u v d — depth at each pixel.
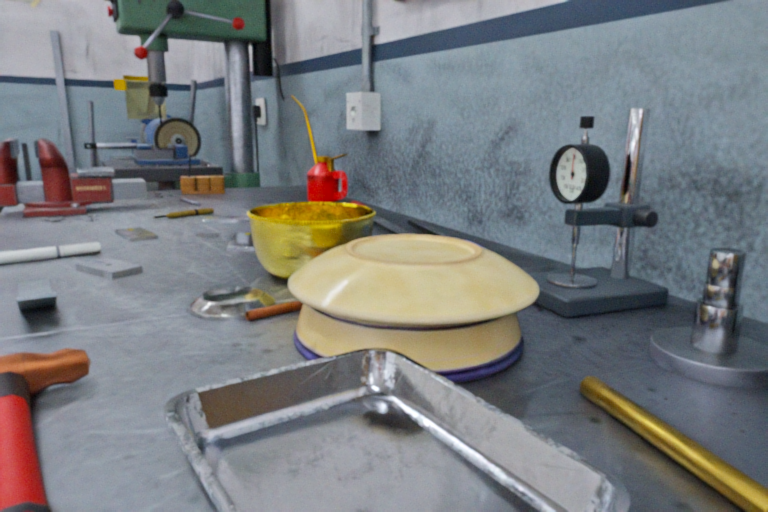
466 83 0.962
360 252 0.494
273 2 1.768
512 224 0.892
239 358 0.469
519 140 0.862
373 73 1.246
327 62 1.455
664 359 0.462
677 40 0.630
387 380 0.407
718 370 0.433
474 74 0.941
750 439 0.364
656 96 0.658
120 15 1.490
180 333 0.521
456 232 1.000
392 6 1.150
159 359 0.465
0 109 2.698
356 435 0.355
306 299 0.443
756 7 0.559
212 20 1.586
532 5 0.814
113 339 0.505
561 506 0.286
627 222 0.617
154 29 1.529
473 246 0.506
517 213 0.880
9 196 1.083
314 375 0.388
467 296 0.422
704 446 0.354
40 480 0.285
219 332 0.524
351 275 0.443
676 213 0.649
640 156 0.611
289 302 0.579
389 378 0.407
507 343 0.457
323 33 1.460
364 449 0.340
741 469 0.332
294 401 0.380
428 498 0.298
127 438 0.353
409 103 1.127
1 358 0.390
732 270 0.446
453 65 0.989
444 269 0.443
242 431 0.356
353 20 1.306
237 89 1.692
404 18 1.114
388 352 0.409
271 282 0.683
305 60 1.585
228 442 0.346
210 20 1.583
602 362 0.472
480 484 0.310
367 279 0.434
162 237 0.922
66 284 0.664
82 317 0.558
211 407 0.351
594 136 0.739
